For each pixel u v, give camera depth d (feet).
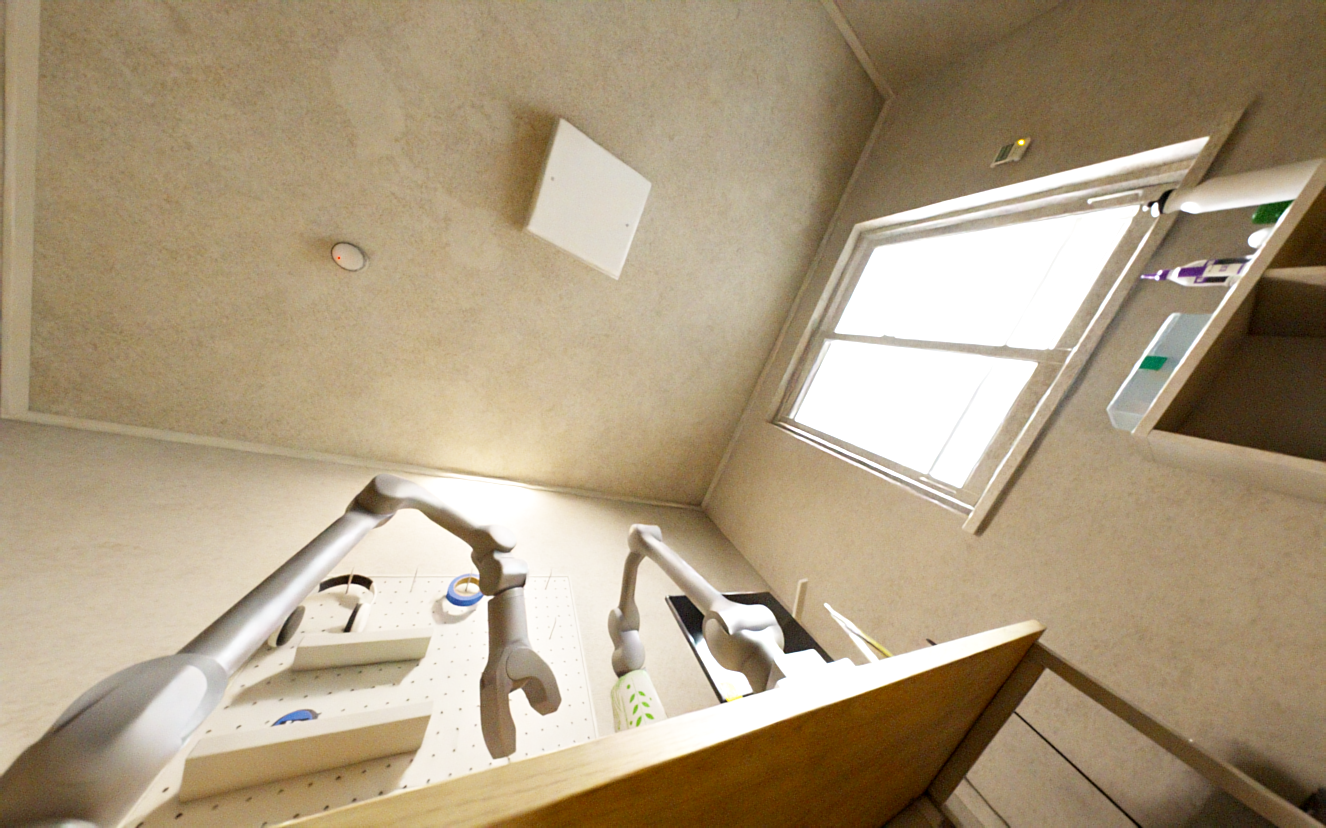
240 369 3.866
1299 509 2.270
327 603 2.659
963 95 5.055
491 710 1.468
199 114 3.168
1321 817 1.804
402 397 4.630
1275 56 2.814
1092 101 3.752
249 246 3.578
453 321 4.580
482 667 2.646
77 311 3.256
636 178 4.760
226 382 3.854
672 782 0.759
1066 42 4.108
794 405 6.711
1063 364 3.624
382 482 1.678
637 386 6.108
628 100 4.565
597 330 5.453
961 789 3.248
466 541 1.969
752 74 5.123
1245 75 2.919
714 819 0.953
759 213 5.963
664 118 4.823
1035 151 4.088
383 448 4.742
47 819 0.545
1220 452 2.030
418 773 1.959
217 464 3.661
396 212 3.971
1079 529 3.047
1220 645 2.377
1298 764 2.080
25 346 3.173
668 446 6.879
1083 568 2.971
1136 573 2.739
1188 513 2.612
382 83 3.583
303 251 3.758
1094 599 2.880
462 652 2.696
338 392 4.315
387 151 3.770
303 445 4.349
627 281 5.389
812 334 6.683
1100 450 3.062
